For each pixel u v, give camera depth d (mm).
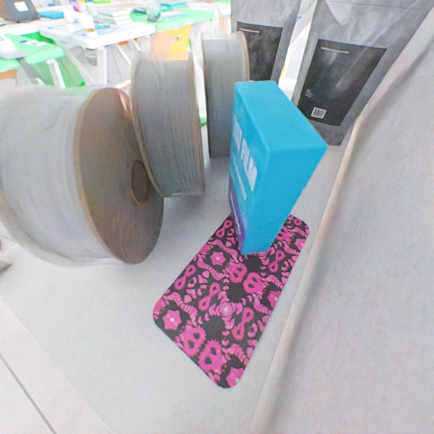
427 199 131
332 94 366
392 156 224
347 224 254
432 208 123
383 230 164
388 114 328
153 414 177
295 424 147
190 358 201
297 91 406
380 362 103
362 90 344
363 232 198
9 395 733
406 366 89
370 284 144
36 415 702
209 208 326
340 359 135
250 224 194
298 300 292
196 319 223
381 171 233
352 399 108
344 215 284
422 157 163
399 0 263
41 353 812
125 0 2192
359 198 259
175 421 175
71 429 682
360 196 259
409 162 179
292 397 170
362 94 349
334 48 327
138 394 185
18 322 879
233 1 400
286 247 281
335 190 433
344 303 166
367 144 363
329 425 115
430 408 73
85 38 1198
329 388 131
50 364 790
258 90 171
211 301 235
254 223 193
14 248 276
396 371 92
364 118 543
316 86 372
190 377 193
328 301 196
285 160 123
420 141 179
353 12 291
